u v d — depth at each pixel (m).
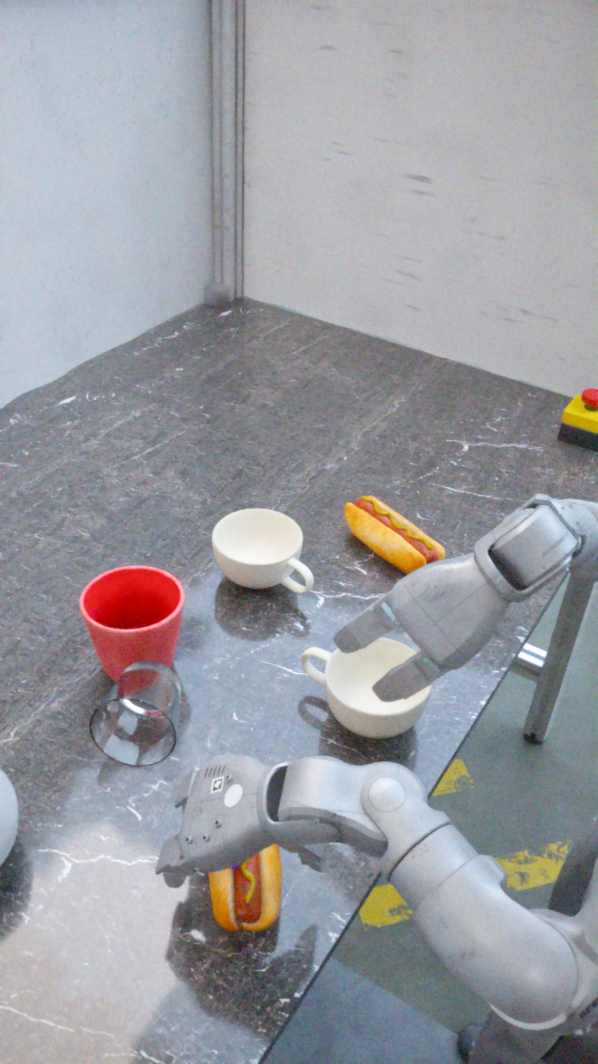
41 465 1.294
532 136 1.360
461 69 1.366
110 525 1.187
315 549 1.166
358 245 1.622
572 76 1.287
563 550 0.678
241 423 1.415
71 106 1.326
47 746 0.891
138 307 1.625
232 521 1.116
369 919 1.587
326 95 1.510
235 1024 0.685
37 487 1.249
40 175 1.319
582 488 1.311
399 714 0.864
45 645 1.004
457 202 1.476
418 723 0.938
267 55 1.529
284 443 1.373
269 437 1.385
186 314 1.739
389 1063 1.392
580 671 2.109
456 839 0.588
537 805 1.799
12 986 0.699
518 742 1.929
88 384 1.495
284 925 0.752
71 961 0.718
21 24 1.194
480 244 1.496
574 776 1.861
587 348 1.481
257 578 1.053
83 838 0.810
